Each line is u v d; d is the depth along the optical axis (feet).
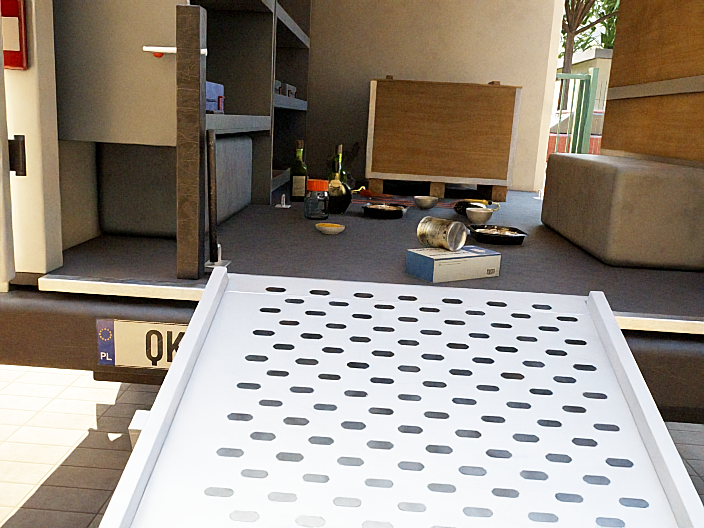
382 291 5.082
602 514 3.411
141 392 7.418
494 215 10.059
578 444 3.812
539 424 3.937
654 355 4.847
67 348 5.071
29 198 5.072
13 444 6.148
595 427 3.932
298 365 4.319
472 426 3.908
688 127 7.261
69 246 6.241
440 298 5.028
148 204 6.742
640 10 8.857
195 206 5.135
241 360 4.342
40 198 5.068
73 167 6.220
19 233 5.135
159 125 5.359
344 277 5.630
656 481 3.605
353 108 13.948
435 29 13.529
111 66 5.279
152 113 5.342
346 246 6.994
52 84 5.104
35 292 5.269
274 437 3.780
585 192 7.403
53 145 5.180
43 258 5.169
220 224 7.923
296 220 8.539
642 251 6.584
